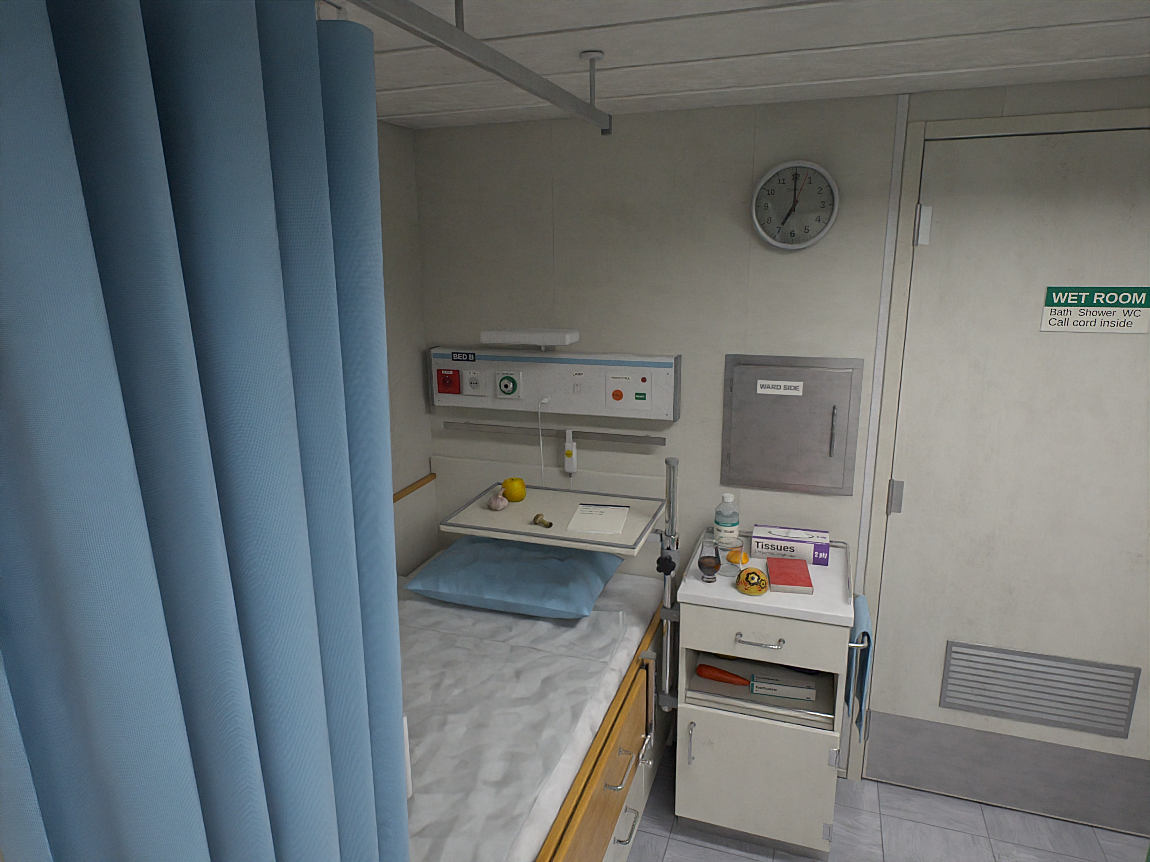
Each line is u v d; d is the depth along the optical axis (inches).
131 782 20.11
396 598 32.61
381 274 29.49
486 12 47.70
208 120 21.39
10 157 15.96
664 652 82.18
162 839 20.65
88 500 18.03
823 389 83.09
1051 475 78.87
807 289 82.66
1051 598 81.77
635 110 82.47
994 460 80.39
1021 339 76.79
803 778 77.75
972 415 80.06
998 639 84.71
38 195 16.30
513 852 52.15
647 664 76.86
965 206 75.65
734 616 76.00
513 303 95.00
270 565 24.81
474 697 69.89
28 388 17.21
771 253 83.03
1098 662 81.50
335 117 27.18
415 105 78.05
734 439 87.87
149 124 18.53
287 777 26.80
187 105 21.38
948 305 78.32
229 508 24.73
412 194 95.02
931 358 80.08
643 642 81.37
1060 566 80.69
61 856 22.15
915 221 76.97
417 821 54.80
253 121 22.18
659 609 88.74
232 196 22.03
